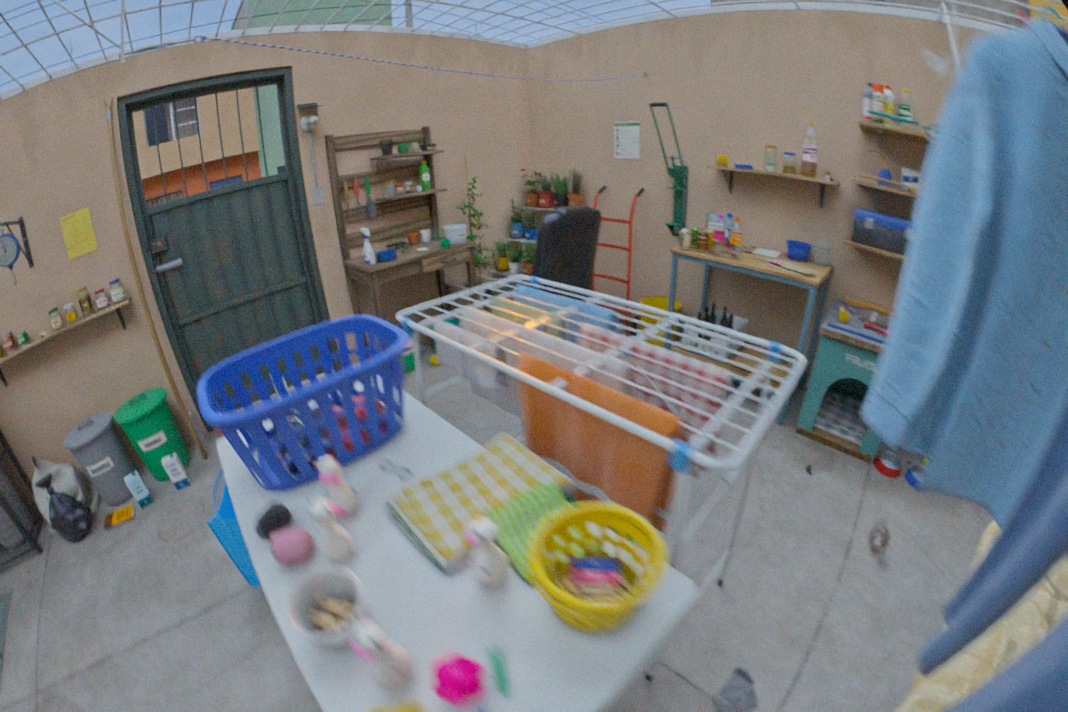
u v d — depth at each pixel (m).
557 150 3.208
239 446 0.714
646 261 3.046
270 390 2.622
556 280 2.307
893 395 0.550
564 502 0.771
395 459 0.922
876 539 1.352
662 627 0.541
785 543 1.441
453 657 0.459
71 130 1.105
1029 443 0.359
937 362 0.454
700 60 2.084
